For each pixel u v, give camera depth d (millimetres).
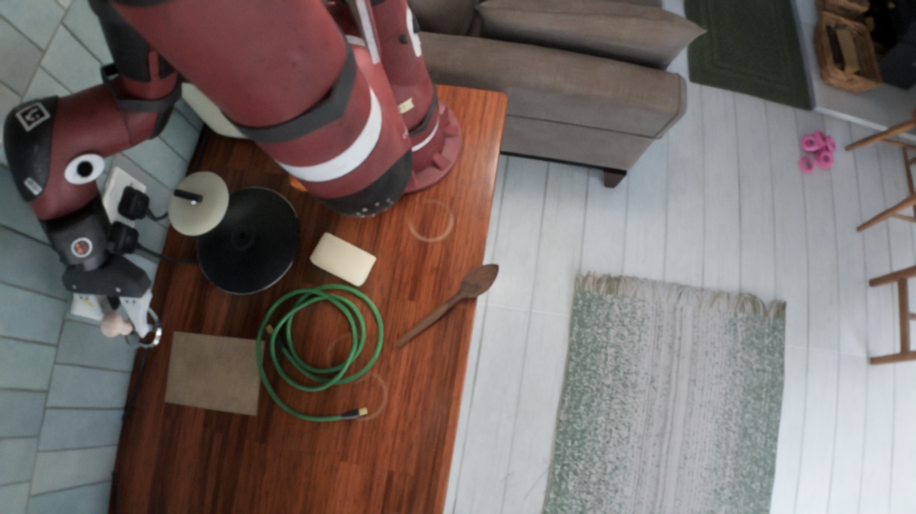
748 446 1571
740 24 2047
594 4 1142
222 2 231
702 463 1563
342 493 752
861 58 1885
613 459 1580
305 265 852
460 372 800
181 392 793
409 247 857
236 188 894
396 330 820
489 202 875
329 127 362
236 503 747
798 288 1723
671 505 1531
